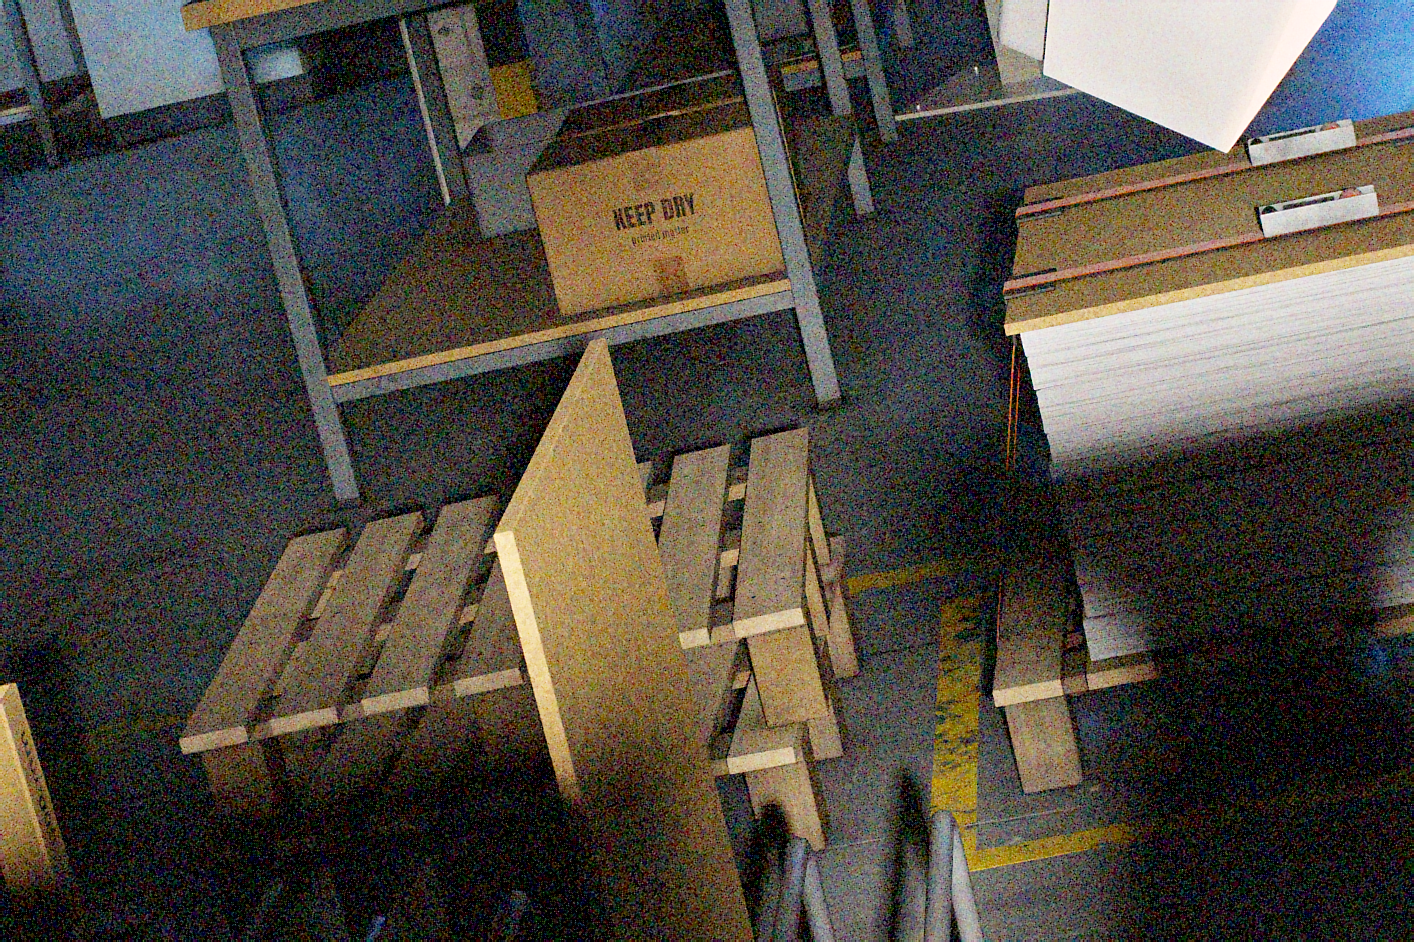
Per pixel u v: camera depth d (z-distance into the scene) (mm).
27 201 10194
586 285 5445
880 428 5200
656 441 5451
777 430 5337
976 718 3838
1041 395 3438
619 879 2067
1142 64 105
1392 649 3741
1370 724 3539
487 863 3598
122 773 4389
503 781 3559
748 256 5411
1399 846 3218
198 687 4694
